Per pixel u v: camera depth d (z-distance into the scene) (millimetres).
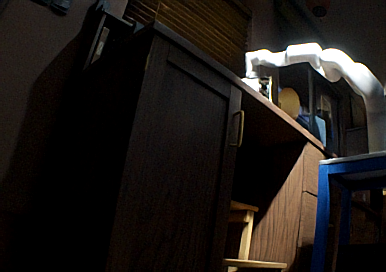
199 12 1917
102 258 612
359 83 1063
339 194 1963
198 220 795
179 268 728
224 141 903
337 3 2807
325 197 989
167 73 804
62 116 1117
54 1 1211
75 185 820
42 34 1171
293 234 1177
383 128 1011
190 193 792
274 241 1230
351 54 3524
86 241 679
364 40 3209
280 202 1280
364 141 3194
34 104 1118
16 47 1086
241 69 2140
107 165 718
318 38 3330
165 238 716
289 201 1249
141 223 680
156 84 763
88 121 898
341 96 3603
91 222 688
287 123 1171
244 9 2277
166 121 777
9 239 742
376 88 1006
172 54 817
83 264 657
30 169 1070
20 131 1064
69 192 837
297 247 1148
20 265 783
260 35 2345
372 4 2644
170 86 804
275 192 1317
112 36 1372
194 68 865
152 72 760
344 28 3130
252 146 1462
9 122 1038
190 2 1898
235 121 949
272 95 2295
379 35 3040
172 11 1756
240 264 931
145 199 698
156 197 720
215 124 897
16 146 1045
